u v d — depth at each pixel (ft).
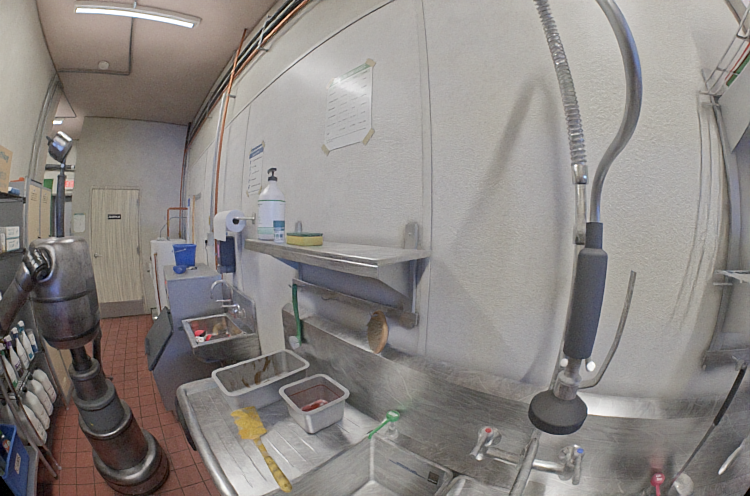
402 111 2.038
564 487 0.905
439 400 1.677
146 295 9.487
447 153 1.794
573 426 0.521
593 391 1.070
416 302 1.999
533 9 1.195
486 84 1.548
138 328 7.738
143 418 3.349
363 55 2.326
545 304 1.360
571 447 0.966
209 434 1.524
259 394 2.080
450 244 1.804
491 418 1.396
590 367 0.528
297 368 2.730
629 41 0.197
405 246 2.013
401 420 1.912
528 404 1.241
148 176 9.451
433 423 1.701
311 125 2.902
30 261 0.963
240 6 4.031
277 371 2.770
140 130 8.694
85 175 6.550
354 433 1.907
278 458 1.471
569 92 1.000
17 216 1.537
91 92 4.658
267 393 2.159
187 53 5.241
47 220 2.906
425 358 1.895
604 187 1.106
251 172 4.119
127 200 8.639
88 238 6.929
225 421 1.762
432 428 1.705
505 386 1.417
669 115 0.728
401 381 1.912
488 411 1.417
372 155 2.268
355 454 1.742
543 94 1.295
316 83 2.862
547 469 0.908
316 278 2.858
